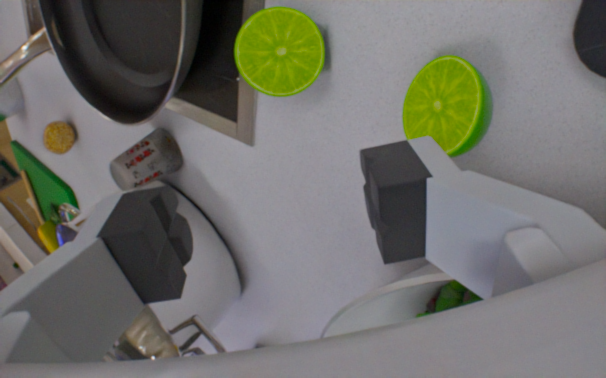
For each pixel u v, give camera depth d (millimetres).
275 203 297
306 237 300
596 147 168
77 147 443
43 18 268
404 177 58
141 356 519
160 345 382
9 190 1552
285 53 199
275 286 358
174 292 62
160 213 64
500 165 198
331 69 219
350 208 263
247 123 266
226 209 333
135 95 290
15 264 1568
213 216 349
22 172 592
